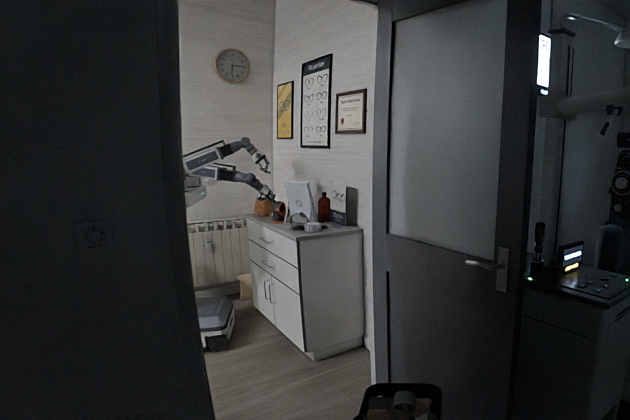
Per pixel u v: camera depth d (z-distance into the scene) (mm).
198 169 2292
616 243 2027
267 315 2840
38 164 917
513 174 1254
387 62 1594
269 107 3486
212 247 3231
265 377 2248
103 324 1070
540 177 2696
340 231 2469
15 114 876
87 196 1000
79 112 958
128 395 1141
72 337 1019
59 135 937
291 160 3296
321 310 2459
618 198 1156
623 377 1802
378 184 1720
